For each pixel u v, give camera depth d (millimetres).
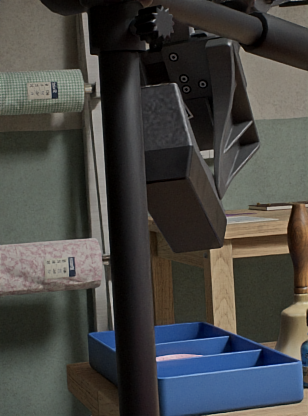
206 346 1110
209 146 953
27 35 2761
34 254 2513
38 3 2767
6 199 2757
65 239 2801
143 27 495
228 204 2918
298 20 2960
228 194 2918
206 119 938
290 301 2974
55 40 2781
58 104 2597
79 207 2809
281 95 2952
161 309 2800
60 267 2515
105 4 501
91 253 2542
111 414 1000
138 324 512
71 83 2594
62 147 2793
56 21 2780
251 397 935
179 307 2888
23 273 2495
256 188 2939
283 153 2957
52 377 2800
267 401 939
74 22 2793
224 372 928
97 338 1171
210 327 1177
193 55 905
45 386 2796
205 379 923
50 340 2797
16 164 2762
